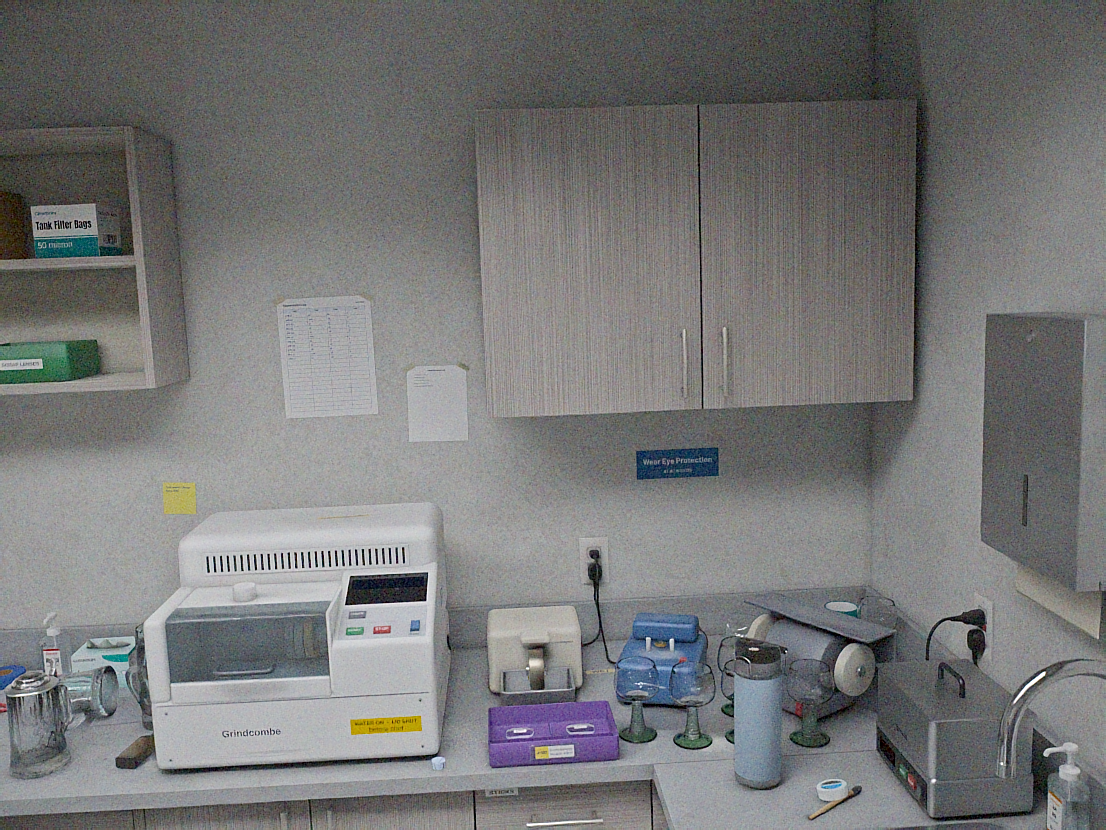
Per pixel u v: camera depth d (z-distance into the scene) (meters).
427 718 1.815
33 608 2.353
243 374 2.305
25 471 2.309
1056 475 1.415
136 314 2.260
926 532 2.115
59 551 2.338
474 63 2.239
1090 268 1.486
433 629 1.826
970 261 1.866
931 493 2.082
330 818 1.771
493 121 1.958
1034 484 1.476
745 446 2.393
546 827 1.797
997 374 1.573
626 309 2.023
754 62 2.271
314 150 2.246
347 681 1.797
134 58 2.198
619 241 2.003
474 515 2.380
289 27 2.207
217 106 2.222
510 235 1.990
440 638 1.972
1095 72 1.451
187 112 2.220
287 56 2.215
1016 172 1.686
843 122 1.995
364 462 2.348
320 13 2.207
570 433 2.365
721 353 2.045
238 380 2.307
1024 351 1.488
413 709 1.811
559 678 2.095
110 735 1.988
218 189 2.246
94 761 1.878
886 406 2.308
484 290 2.002
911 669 1.744
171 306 2.184
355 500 2.360
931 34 1.986
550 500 2.385
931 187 2.018
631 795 1.835
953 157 1.916
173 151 2.230
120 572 2.353
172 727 1.791
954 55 1.892
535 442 2.364
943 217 1.970
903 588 2.252
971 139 1.840
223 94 2.219
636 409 2.052
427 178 2.268
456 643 2.398
